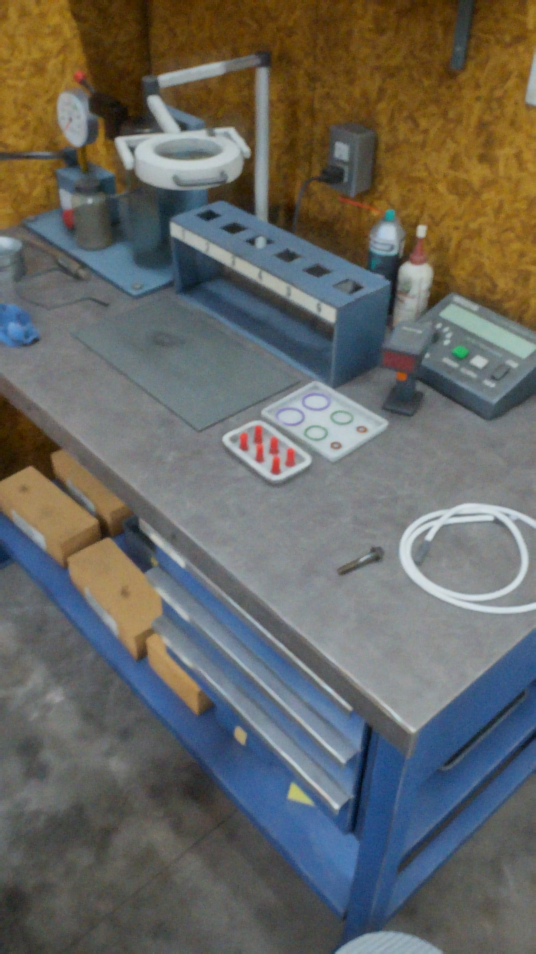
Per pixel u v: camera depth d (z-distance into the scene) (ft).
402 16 4.724
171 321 5.371
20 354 5.078
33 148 6.330
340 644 3.472
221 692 4.534
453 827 5.412
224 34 5.859
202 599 4.397
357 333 4.727
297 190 5.984
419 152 5.040
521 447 4.475
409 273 5.028
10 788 6.128
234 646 4.249
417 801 5.407
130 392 4.799
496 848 5.850
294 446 4.346
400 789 3.739
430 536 3.910
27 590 7.566
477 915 5.511
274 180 6.121
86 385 4.844
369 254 5.238
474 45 4.471
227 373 4.936
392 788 3.781
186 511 4.061
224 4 5.733
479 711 4.673
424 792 5.455
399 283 5.114
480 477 4.285
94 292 5.666
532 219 4.660
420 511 4.087
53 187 6.603
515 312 5.017
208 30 5.962
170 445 4.441
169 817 5.982
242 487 4.199
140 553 6.933
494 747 5.709
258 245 6.042
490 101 4.542
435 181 5.043
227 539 3.922
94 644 6.374
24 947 5.322
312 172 5.790
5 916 5.460
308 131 5.655
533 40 4.218
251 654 4.213
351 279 4.724
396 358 4.313
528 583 3.744
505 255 4.896
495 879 5.689
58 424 4.601
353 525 4.006
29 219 6.366
